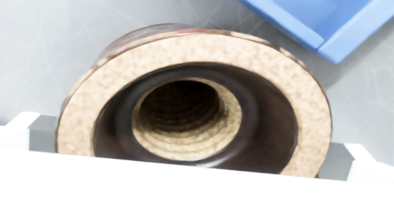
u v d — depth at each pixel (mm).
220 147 152
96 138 126
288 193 95
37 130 137
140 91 141
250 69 123
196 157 152
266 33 209
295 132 133
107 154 134
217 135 155
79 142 123
